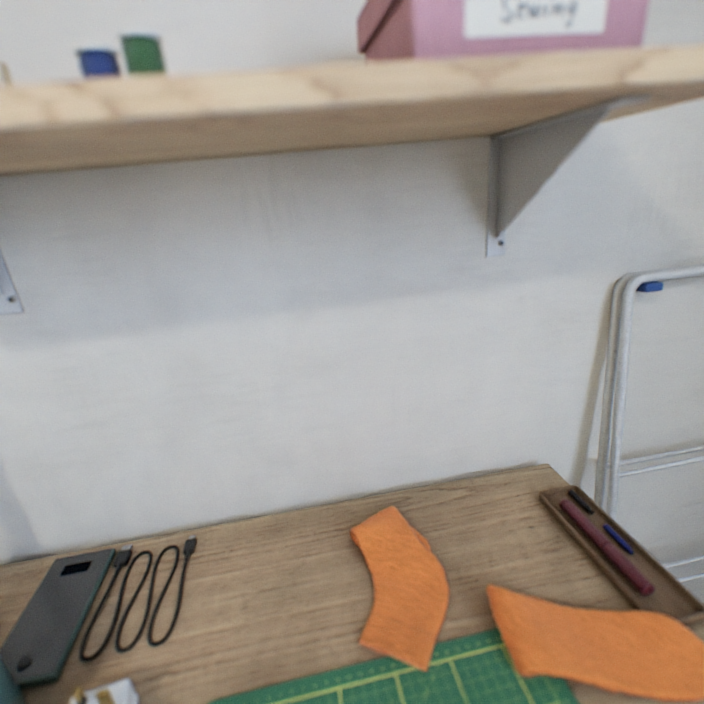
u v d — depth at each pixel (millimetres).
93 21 350
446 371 530
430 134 373
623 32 273
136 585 459
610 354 543
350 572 450
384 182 435
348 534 500
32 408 460
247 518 562
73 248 410
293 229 437
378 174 432
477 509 520
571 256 501
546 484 551
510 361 541
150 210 409
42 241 403
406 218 453
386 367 514
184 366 471
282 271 451
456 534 485
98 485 507
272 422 516
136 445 497
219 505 547
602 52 231
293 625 399
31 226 397
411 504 538
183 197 409
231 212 421
